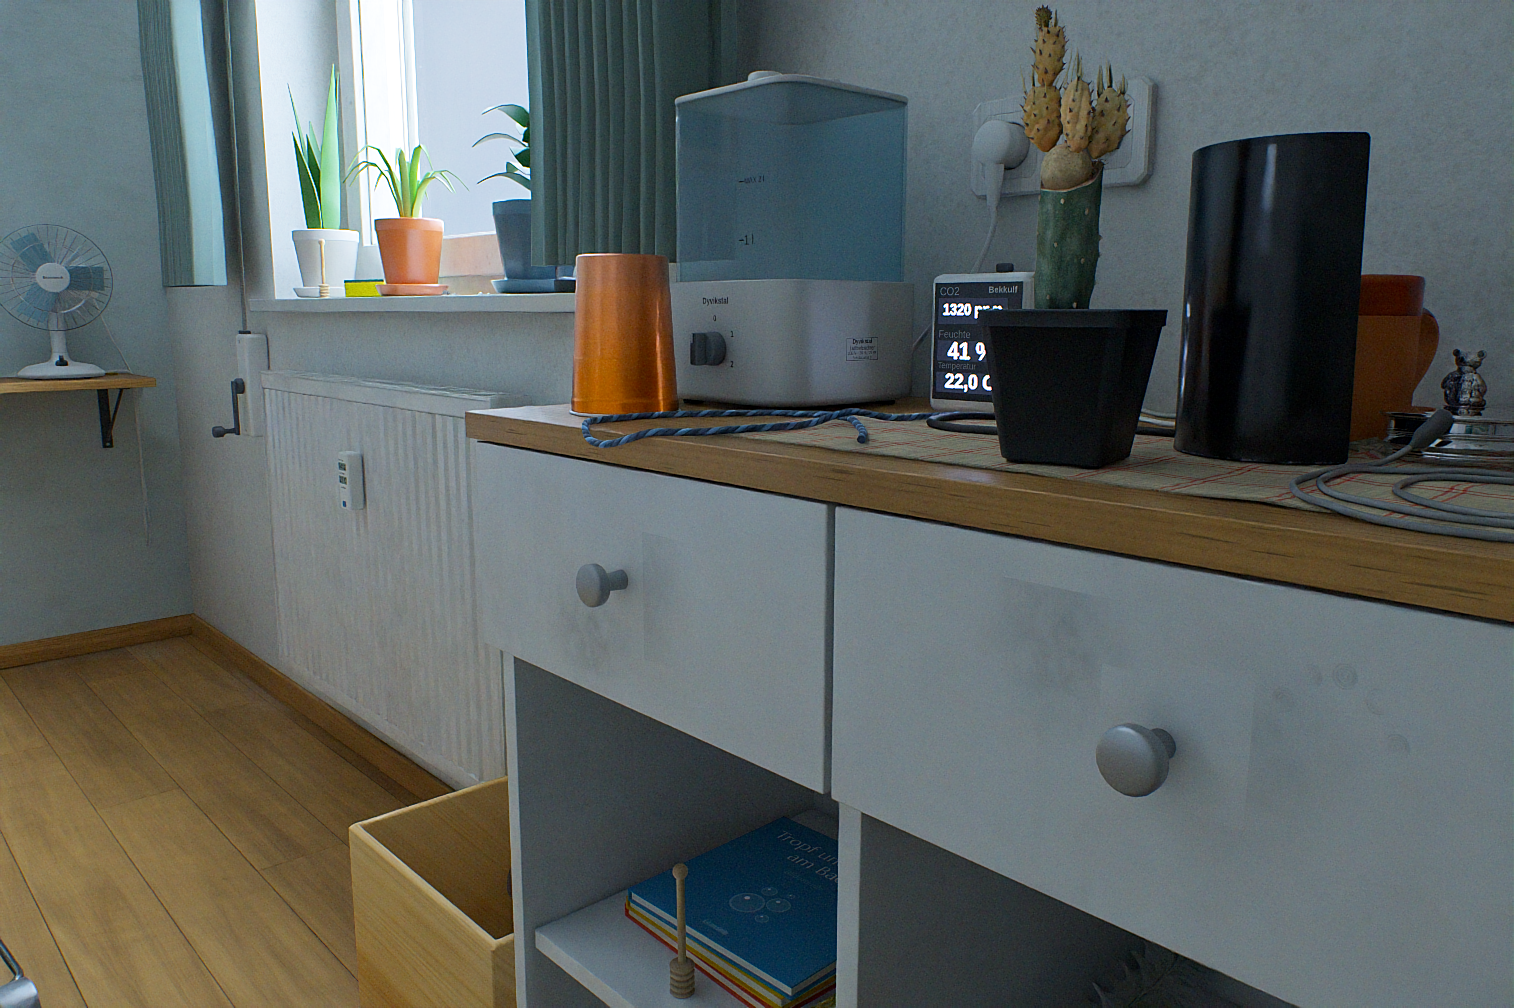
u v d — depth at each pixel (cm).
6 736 226.8
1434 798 38.8
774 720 64.8
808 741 62.8
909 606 56.0
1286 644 42.1
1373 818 40.4
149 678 262.8
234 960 148.8
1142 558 46.7
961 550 53.2
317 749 220.6
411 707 177.8
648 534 72.1
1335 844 41.6
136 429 283.9
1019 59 92.4
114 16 269.1
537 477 81.6
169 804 195.8
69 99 264.9
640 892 95.5
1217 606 44.0
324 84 228.2
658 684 73.1
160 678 262.8
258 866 174.1
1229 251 56.6
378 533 178.7
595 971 90.0
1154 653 46.2
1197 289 59.0
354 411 180.4
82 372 255.2
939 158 99.6
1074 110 53.0
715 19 107.2
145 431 285.4
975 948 73.4
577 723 96.9
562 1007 99.7
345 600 192.6
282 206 225.6
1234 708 43.9
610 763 100.0
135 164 276.2
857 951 64.6
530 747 93.8
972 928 72.8
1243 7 78.5
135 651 283.6
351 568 189.1
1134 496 48.1
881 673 58.0
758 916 91.7
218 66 237.0
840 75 107.2
